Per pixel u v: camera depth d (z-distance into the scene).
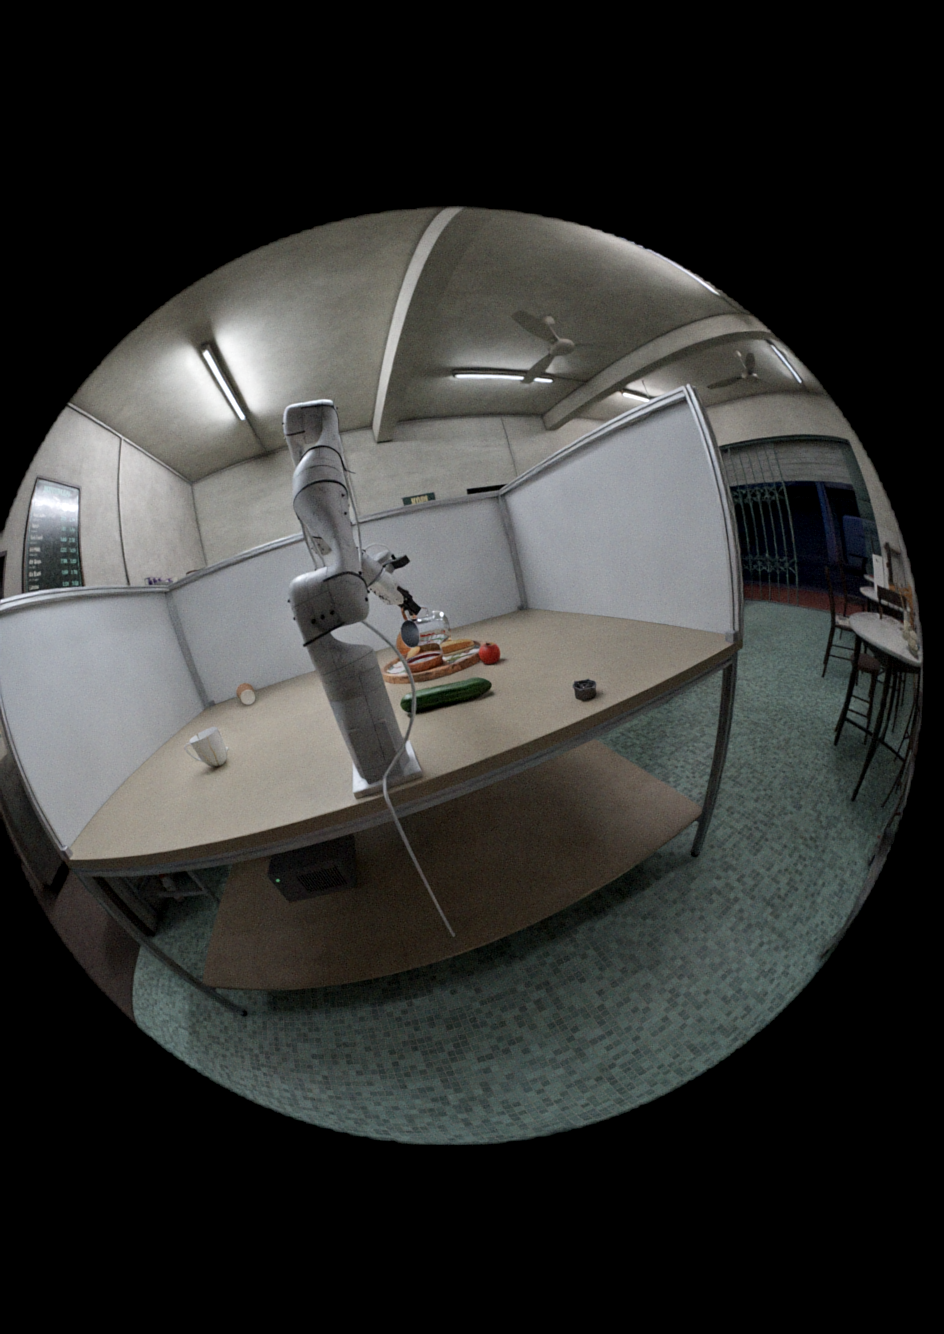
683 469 0.635
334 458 0.454
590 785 1.223
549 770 1.395
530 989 0.680
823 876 0.451
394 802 0.475
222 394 1.573
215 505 2.957
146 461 1.707
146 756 0.874
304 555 1.446
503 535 1.694
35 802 0.246
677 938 0.658
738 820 0.962
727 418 2.696
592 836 0.977
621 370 2.195
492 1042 0.522
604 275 0.770
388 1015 0.651
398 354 1.701
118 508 1.401
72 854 0.314
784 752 1.138
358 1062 0.458
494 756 0.503
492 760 0.504
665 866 0.945
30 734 0.308
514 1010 0.620
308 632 0.412
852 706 1.030
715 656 0.622
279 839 0.437
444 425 3.478
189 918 1.013
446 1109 0.268
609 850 0.898
